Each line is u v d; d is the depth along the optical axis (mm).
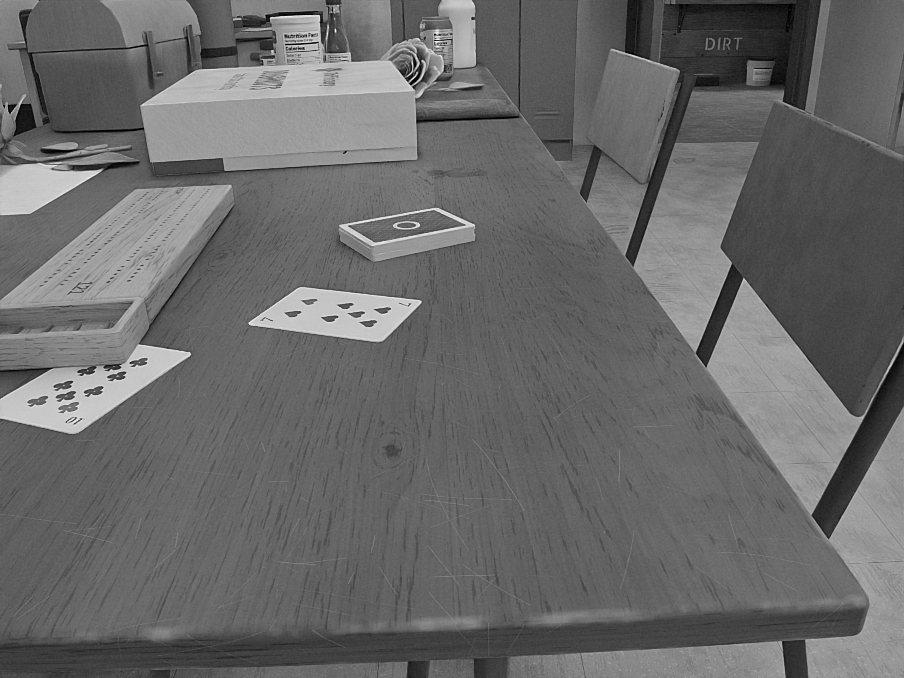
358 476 313
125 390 383
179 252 522
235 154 831
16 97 4485
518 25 3923
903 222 575
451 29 1520
